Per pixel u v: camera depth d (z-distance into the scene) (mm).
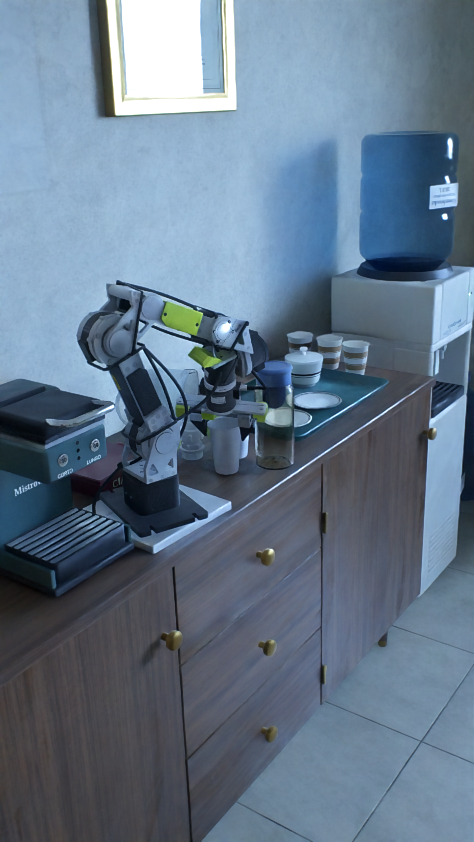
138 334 1302
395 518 2100
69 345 1708
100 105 1661
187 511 1419
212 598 1465
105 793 1311
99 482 1501
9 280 1554
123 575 1279
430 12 2786
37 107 1536
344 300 2413
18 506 1286
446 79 2985
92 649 1222
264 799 1885
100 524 1350
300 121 2261
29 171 1547
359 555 1957
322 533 1777
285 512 1626
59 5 1536
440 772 1944
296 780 1935
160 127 1814
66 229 1646
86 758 1256
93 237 1709
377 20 2505
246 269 2176
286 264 2331
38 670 1137
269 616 1649
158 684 1377
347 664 2015
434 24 2827
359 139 2545
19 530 1297
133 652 1305
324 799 1880
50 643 1134
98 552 1277
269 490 1545
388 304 2336
